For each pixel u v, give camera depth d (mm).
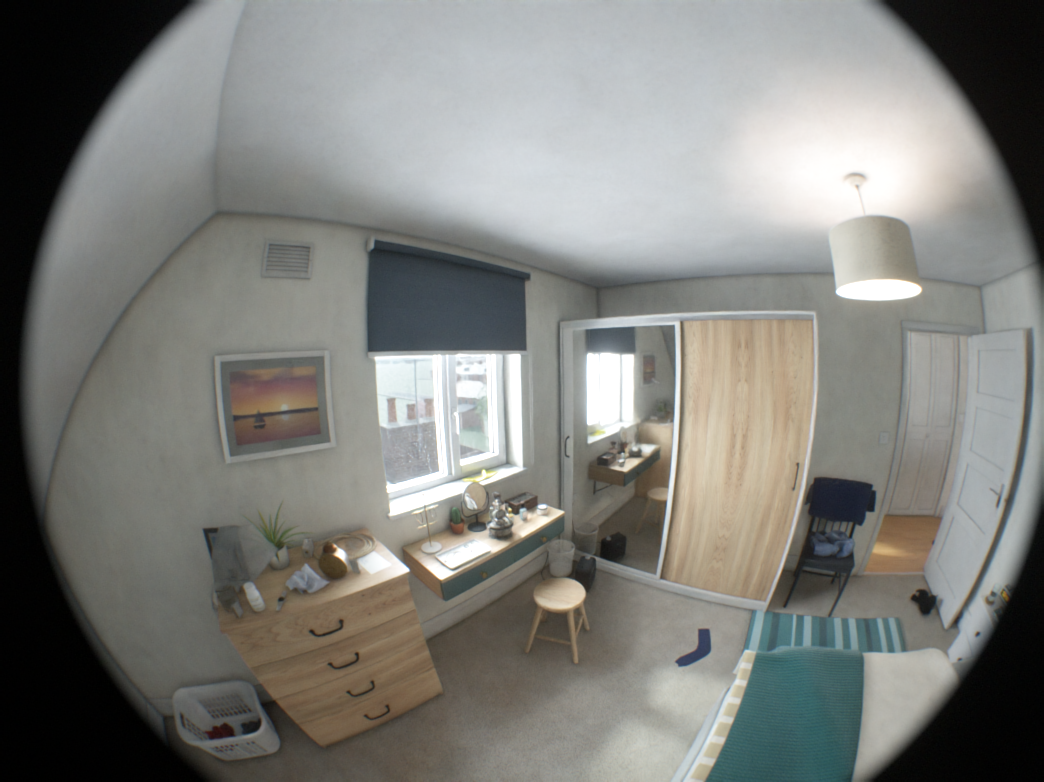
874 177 498
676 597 1900
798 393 1452
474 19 314
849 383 1592
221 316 821
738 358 1684
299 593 766
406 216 1242
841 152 483
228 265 812
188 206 492
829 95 303
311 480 1152
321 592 808
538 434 2351
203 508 737
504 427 2299
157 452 591
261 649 536
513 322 2078
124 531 377
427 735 825
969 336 756
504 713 1033
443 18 299
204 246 705
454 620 1728
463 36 358
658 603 1870
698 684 1077
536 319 2281
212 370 807
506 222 1417
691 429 1907
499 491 2064
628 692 1132
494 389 2199
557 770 671
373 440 1401
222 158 458
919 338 1696
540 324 2317
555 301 2444
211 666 504
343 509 1265
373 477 1397
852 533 1400
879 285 676
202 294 739
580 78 505
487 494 1839
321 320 1178
